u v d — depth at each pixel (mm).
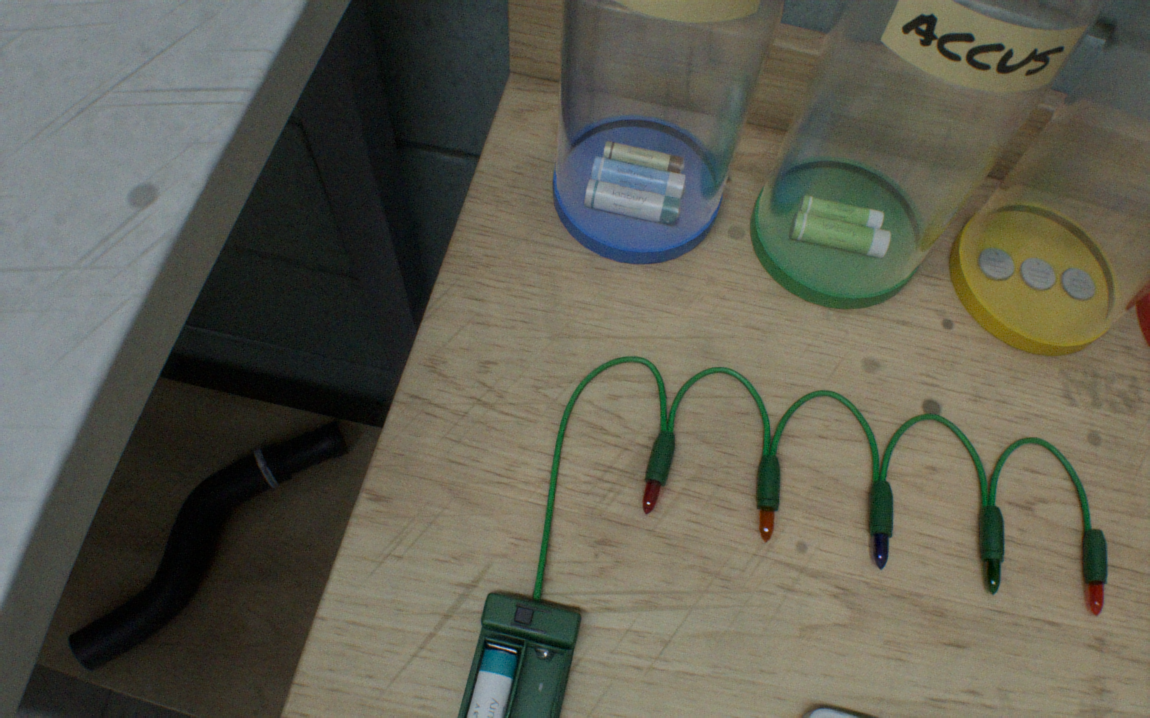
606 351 405
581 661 342
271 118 272
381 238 593
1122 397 415
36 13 267
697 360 407
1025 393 412
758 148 468
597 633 347
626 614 351
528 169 451
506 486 372
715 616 353
